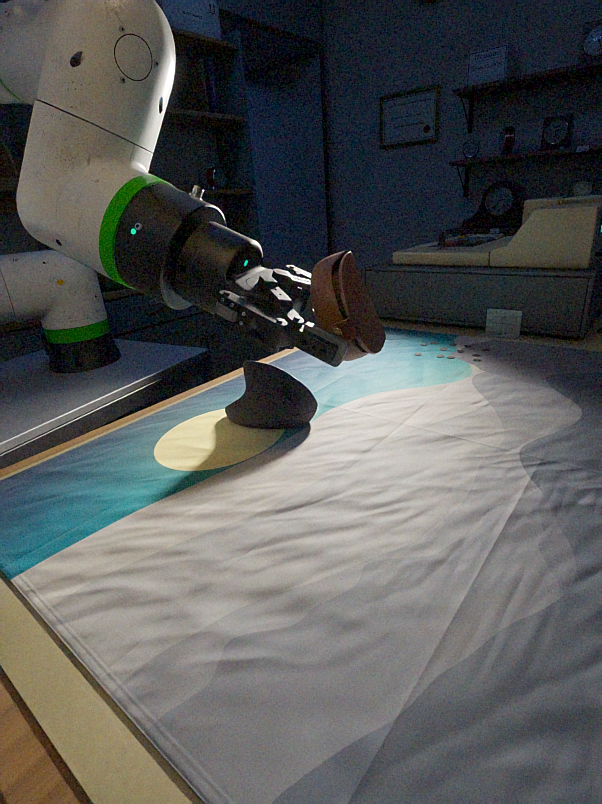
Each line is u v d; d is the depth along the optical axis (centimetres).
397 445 46.8
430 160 271.8
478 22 231.7
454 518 35.5
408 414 53.3
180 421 56.2
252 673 24.8
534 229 74.7
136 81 36.6
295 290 39.4
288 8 258.9
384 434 49.2
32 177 38.3
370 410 55.1
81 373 95.8
